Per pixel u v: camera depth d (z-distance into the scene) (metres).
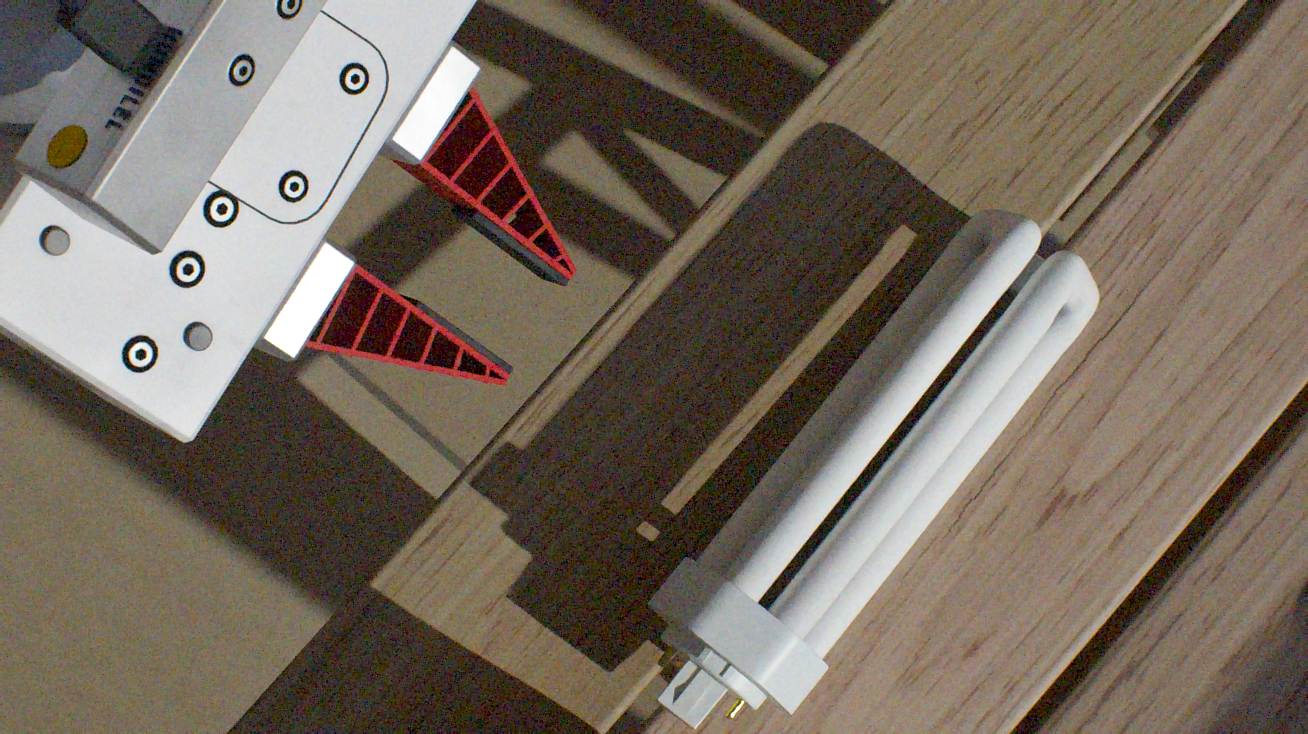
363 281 0.612
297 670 0.716
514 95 1.498
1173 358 0.730
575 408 0.727
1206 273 0.734
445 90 0.604
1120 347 0.731
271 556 1.459
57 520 1.461
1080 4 0.745
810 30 1.505
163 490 1.464
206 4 0.487
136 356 0.561
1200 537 0.734
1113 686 0.717
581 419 0.727
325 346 0.602
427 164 0.608
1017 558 0.722
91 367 0.556
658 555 0.721
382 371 1.474
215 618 1.453
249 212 0.570
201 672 1.449
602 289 1.482
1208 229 0.736
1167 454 0.726
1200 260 0.735
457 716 0.715
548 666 0.717
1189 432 0.727
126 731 1.443
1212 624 0.719
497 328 1.478
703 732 0.714
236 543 1.459
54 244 0.545
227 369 0.574
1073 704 0.716
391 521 1.462
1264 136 0.740
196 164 0.496
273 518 1.462
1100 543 0.723
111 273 0.555
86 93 0.491
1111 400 0.729
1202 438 0.727
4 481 1.464
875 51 0.743
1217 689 0.717
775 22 1.506
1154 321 0.732
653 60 1.502
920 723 0.715
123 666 1.449
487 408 1.472
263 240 0.573
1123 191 0.737
